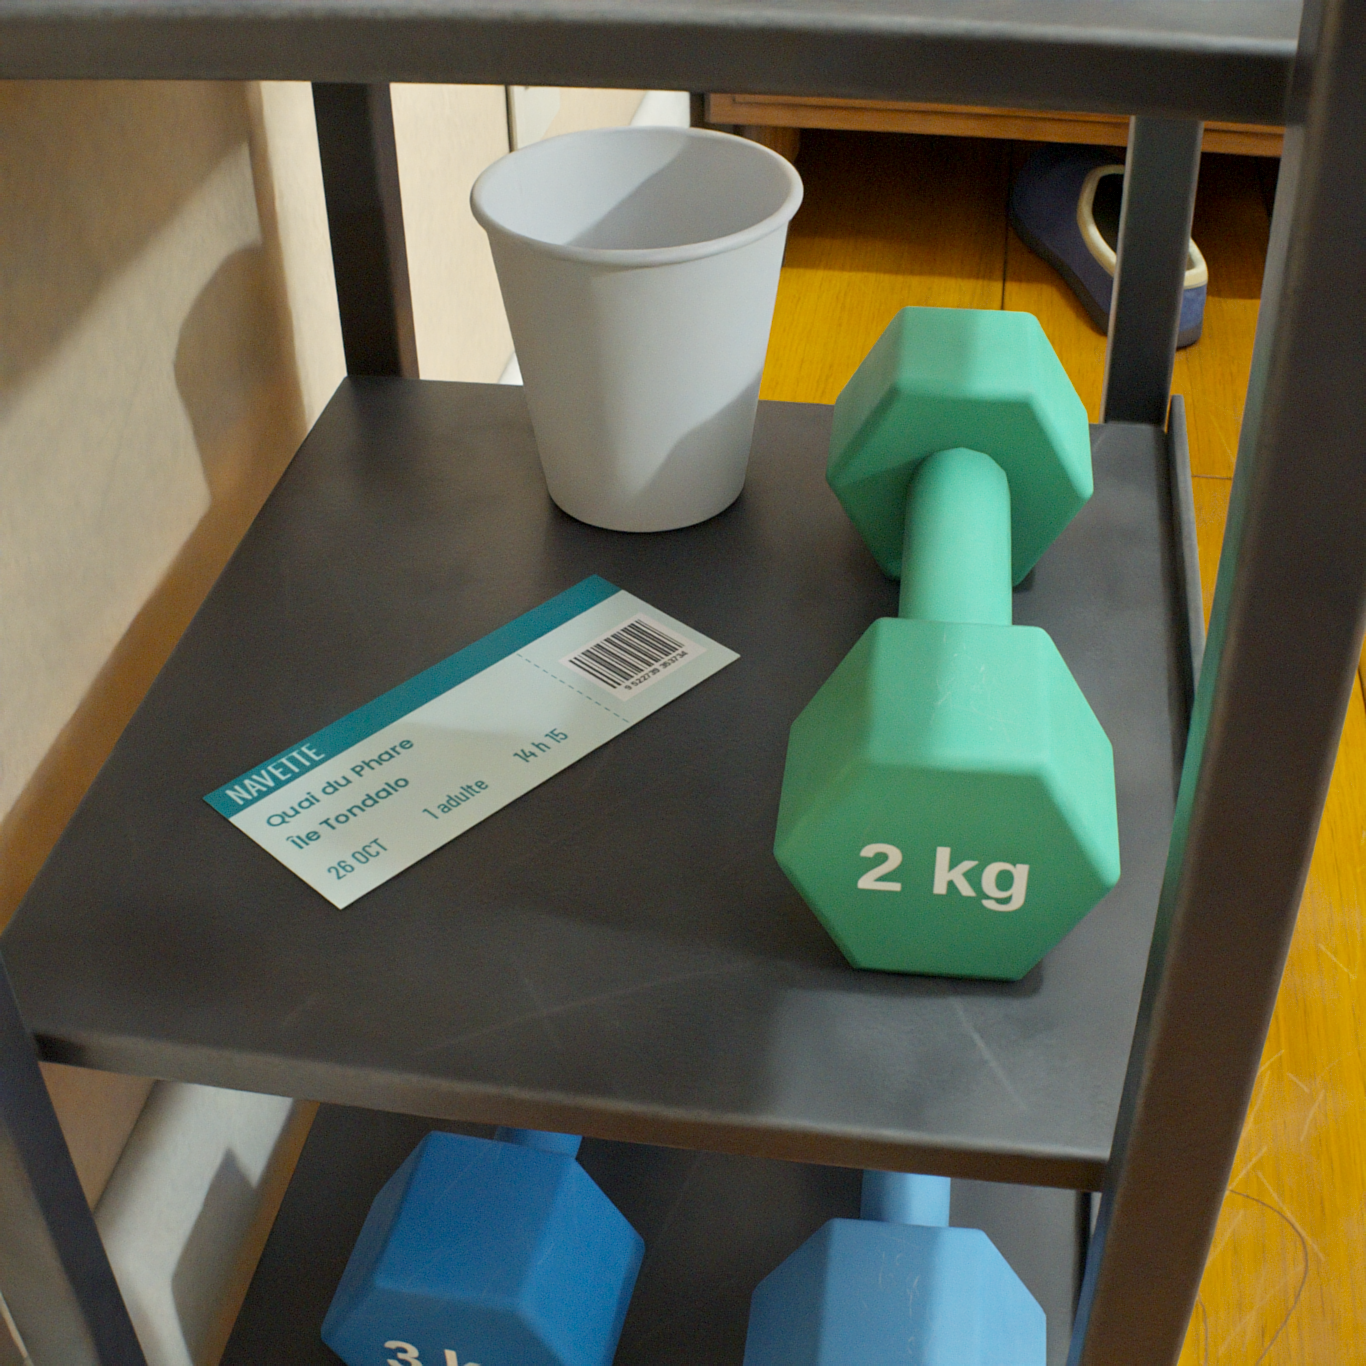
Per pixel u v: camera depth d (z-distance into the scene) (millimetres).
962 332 515
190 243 562
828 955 419
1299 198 233
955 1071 392
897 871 393
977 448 501
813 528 554
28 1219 415
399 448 595
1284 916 301
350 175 592
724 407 532
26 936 428
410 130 762
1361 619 267
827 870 396
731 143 545
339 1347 549
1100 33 244
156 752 479
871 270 1417
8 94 446
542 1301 524
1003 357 503
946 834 386
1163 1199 347
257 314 621
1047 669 397
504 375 944
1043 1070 391
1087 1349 379
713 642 510
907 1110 384
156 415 551
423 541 553
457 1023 405
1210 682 284
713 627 516
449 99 812
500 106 895
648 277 492
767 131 1344
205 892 438
